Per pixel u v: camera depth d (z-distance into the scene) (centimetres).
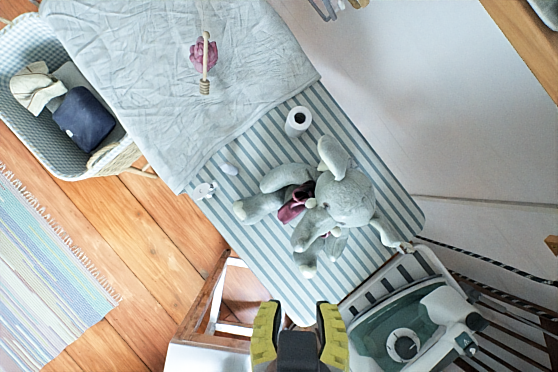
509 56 36.0
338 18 60.0
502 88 39.8
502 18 20.1
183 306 134.5
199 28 48.8
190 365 54.9
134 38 48.2
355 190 31.4
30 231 129.7
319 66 82.9
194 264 134.5
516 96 38.8
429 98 53.4
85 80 77.0
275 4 79.6
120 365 133.2
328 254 44.6
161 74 48.5
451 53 42.8
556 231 49.5
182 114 48.8
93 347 132.4
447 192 71.0
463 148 55.0
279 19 50.1
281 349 13.0
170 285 134.0
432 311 45.2
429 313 45.6
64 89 72.2
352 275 51.0
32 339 130.3
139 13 48.2
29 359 130.3
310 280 50.6
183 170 48.2
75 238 131.3
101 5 47.8
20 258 129.6
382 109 70.0
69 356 131.8
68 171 72.1
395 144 76.6
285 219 42.8
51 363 131.5
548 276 60.0
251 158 49.8
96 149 78.5
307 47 81.1
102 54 47.8
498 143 47.0
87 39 47.5
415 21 44.3
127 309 133.0
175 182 48.3
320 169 36.8
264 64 49.5
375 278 51.9
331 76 80.9
